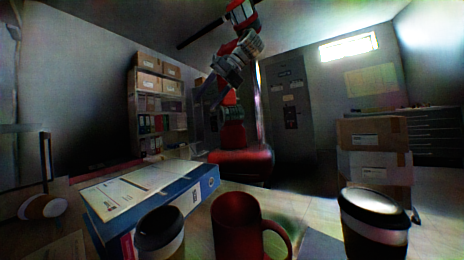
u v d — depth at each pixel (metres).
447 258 0.126
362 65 2.187
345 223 0.133
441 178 1.081
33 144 1.048
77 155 1.345
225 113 0.592
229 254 0.136
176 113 2.546
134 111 1.756
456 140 1.186
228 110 0.602
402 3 1.552
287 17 1.877
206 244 0.201
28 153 1.012
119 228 0.165
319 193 1.264
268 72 2.185
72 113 1.346
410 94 1.785
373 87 2.103
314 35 2.375
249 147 0.596
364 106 2.189
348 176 0.994
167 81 2.279
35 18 1.094
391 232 0.097
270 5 1.639
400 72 1.882
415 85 1.678
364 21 1.968
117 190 0.272
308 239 0.181
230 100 0.659
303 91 1.890
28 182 0.985
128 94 1.888
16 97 0.929
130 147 1.872
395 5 1.593
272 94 2.154
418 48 1.543
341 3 1.608
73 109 1.358
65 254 0.175
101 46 1.656
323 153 2.478
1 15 0.234
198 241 0.208
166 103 2.350
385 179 0.833
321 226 0.207
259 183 0.518
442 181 1.039
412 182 0.748
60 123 1.246
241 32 0.658
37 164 1.054
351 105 2.303
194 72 3.501
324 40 2.522
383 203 0.118
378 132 0.854
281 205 0.279
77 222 0.253
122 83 1.879
